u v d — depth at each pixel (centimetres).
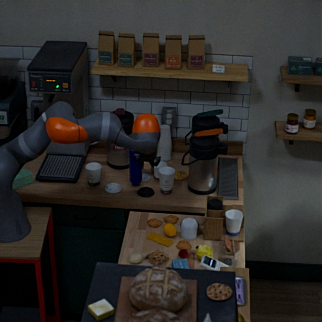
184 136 416.3
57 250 390.1
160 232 344.6
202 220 354.7
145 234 342.8
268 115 404.8
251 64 390.9
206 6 377.2
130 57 378.7
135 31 387.8
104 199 370.9
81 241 386.0
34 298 409.5
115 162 397.9
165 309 213.5
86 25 388.6
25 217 343.9
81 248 388.3
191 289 228.3
